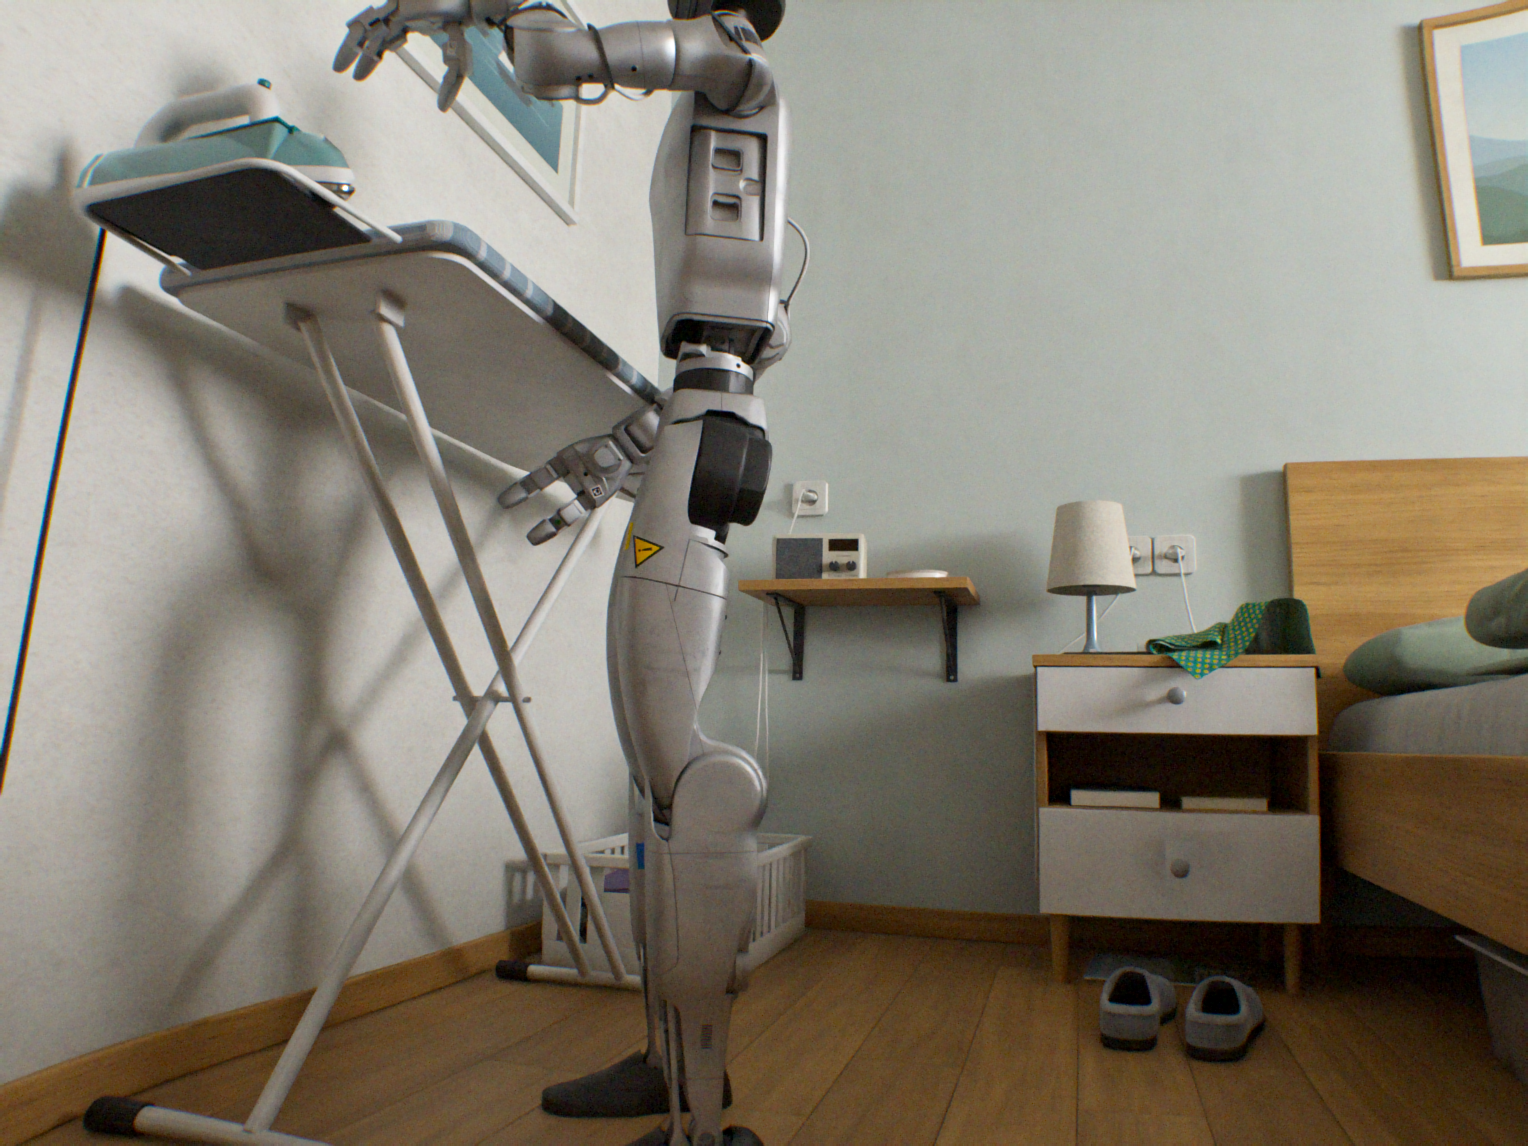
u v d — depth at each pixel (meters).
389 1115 1.036
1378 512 2.000
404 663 1.547
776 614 2.347
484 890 1.744
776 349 1.312
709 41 0.997
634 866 1.130
